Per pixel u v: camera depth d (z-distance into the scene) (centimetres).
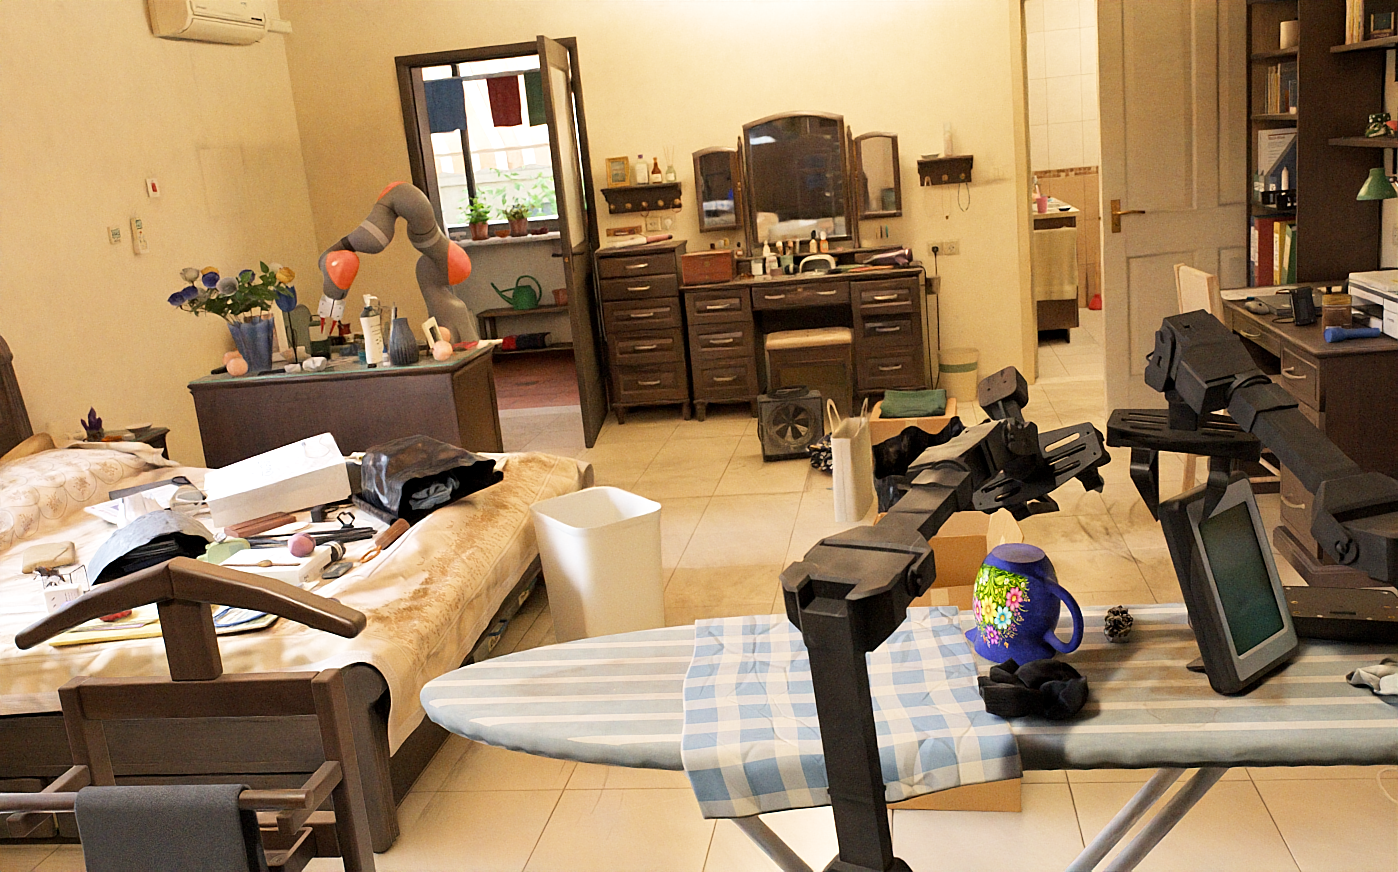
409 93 729.9
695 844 281.2
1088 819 276.2
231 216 665.2
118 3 579.2
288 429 501.3
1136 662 142.8
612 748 135.9
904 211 705.8
